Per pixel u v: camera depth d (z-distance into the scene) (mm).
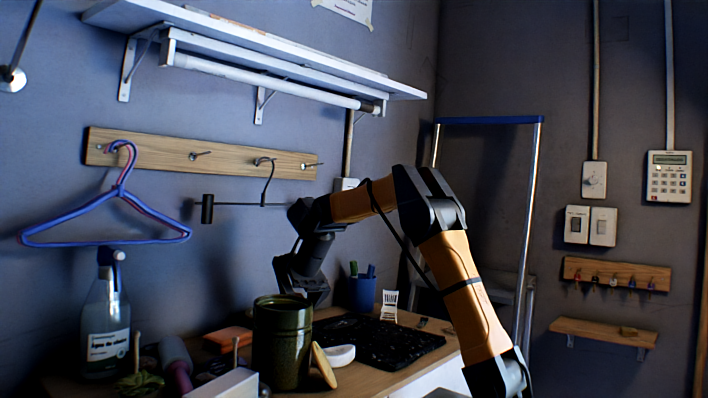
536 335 1403
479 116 1489
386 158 1489
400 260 1558
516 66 1555
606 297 1297
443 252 664
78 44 725
